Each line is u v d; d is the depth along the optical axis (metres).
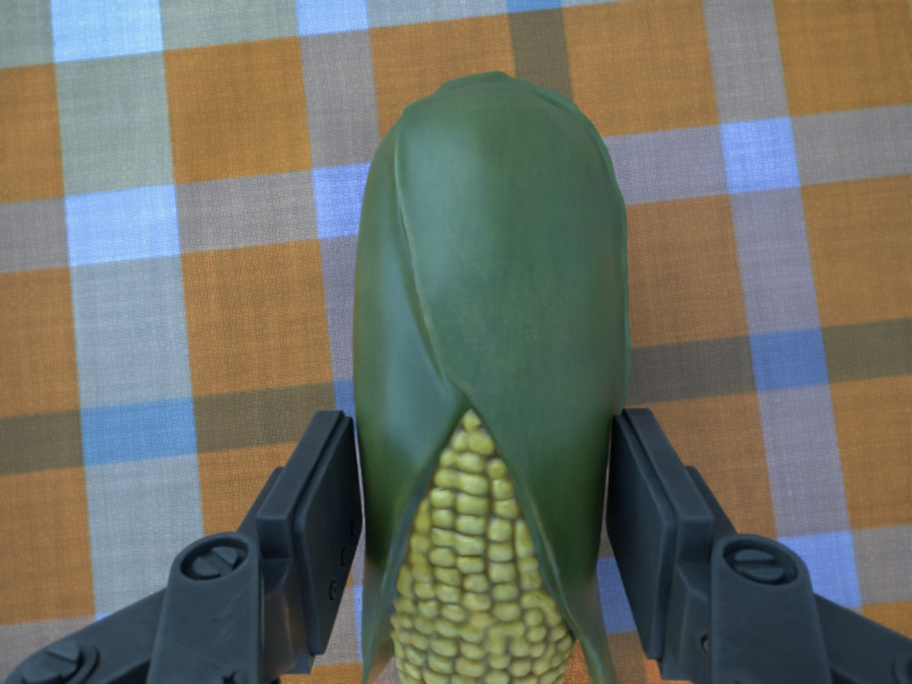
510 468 0.102
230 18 0.169
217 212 0.166
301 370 0.163
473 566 0.105
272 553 0.093
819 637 0.070
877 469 0.161
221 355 0.163
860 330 0.163
